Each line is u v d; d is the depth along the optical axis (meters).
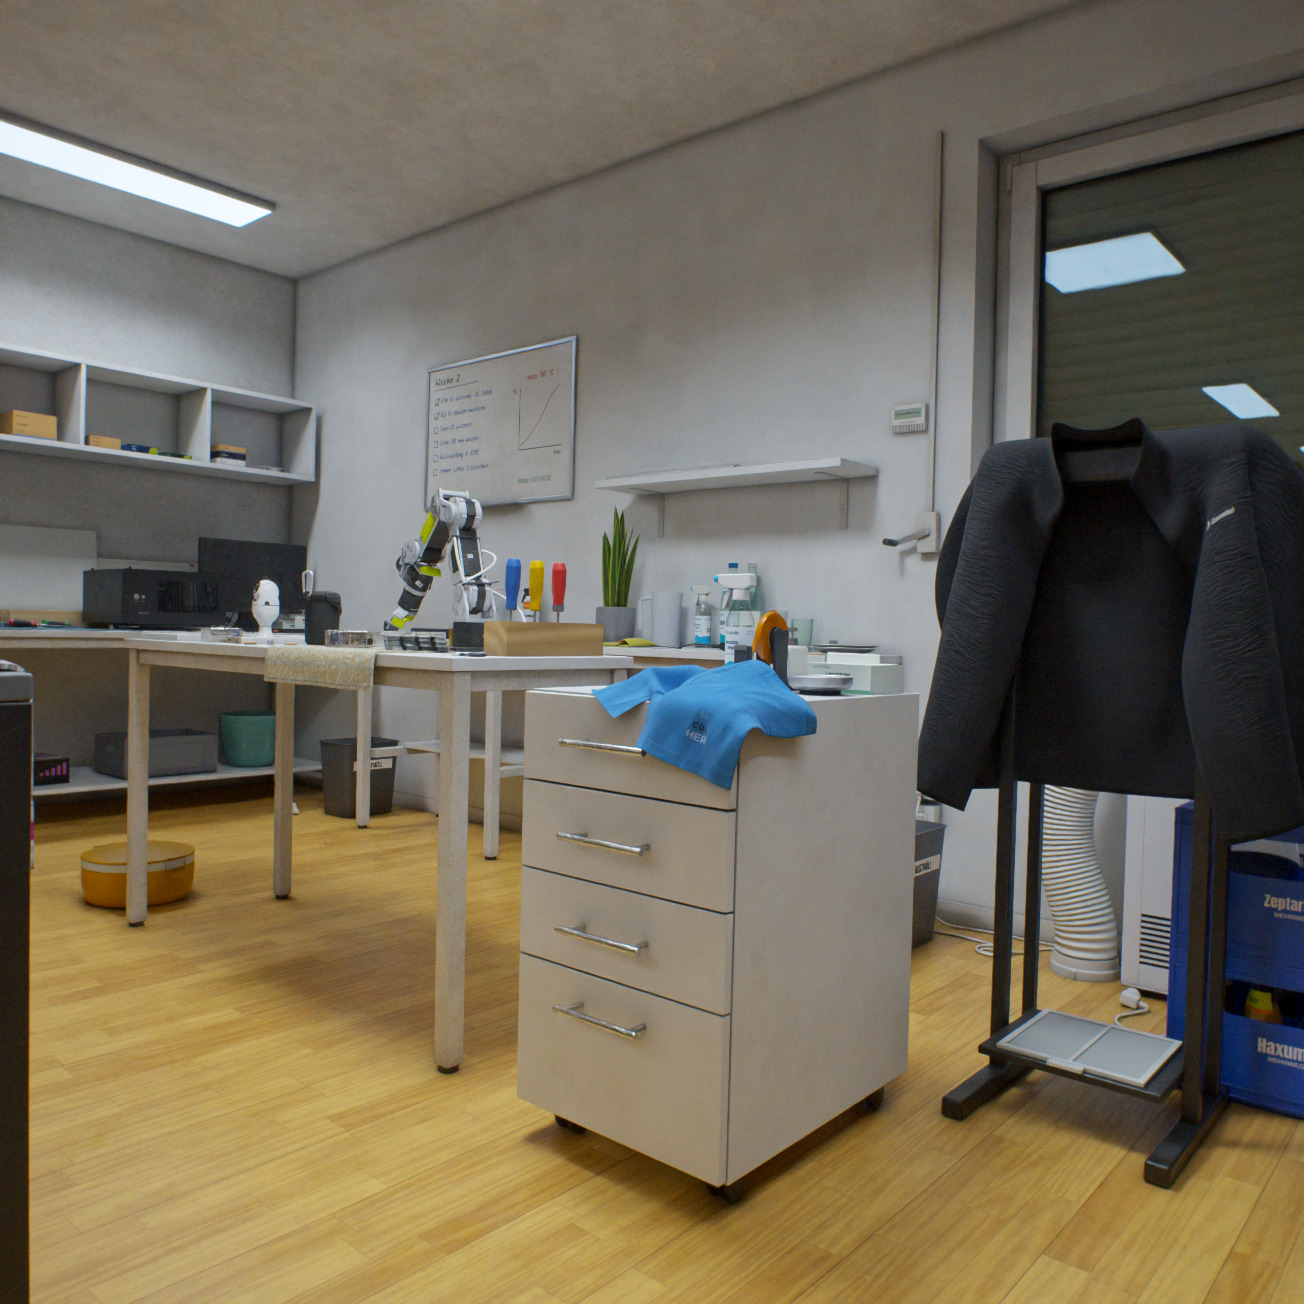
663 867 1.533
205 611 4.475
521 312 4.347
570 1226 1.478
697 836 1.493
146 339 4.890
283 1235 1.434
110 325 4.764
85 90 3.502
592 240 4.088
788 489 3.501
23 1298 0.752
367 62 3.301
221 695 5.225
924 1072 2.035
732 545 3.649
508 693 4.388
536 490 4.275
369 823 4.414
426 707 4.741
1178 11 2.721
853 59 3.216
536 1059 1.705
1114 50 2.826
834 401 3.389
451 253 4.644
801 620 3.467
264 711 5.073
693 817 1.498
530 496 4.297
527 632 2.126
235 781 5.286
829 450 3.401
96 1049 2.031
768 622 1.834
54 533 4.553
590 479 4.088
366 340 5.055
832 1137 1.762
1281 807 1.621
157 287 4.920
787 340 3.506
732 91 3.432
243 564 4.984
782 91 3.423
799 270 3.476
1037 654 2.018
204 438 4.833
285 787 3.172
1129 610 1.885
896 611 3.245
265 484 5.369
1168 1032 1.984
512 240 4.386
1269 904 1.882
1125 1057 1.822
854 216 3.344
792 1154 1.701
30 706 0.747
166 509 4.988
